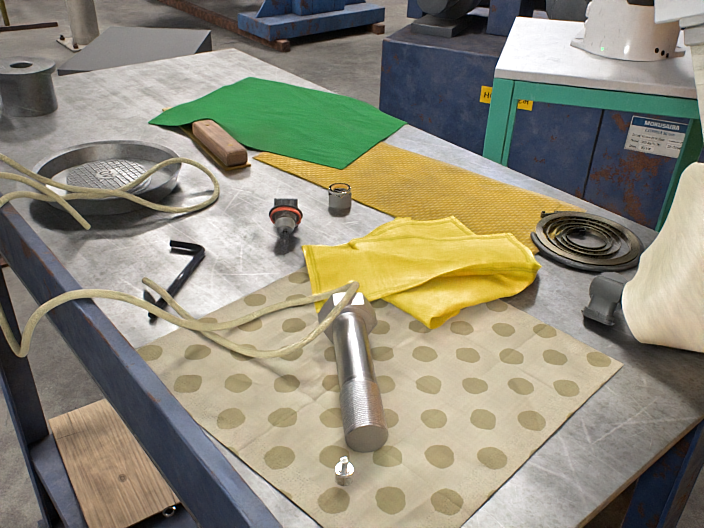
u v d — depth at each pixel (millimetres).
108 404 1320
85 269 588
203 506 359
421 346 510
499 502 396
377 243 617
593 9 1168
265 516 312
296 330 523
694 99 1037
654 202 2017
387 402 460
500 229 666
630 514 779
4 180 728
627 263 614
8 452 1501
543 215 685
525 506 394
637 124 1934
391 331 525
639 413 461
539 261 622
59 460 1207
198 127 819
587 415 457
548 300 570
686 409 466
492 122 1138
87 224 634
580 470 418
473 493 398
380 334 522
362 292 553
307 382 474
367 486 399
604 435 443
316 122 898
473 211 696
